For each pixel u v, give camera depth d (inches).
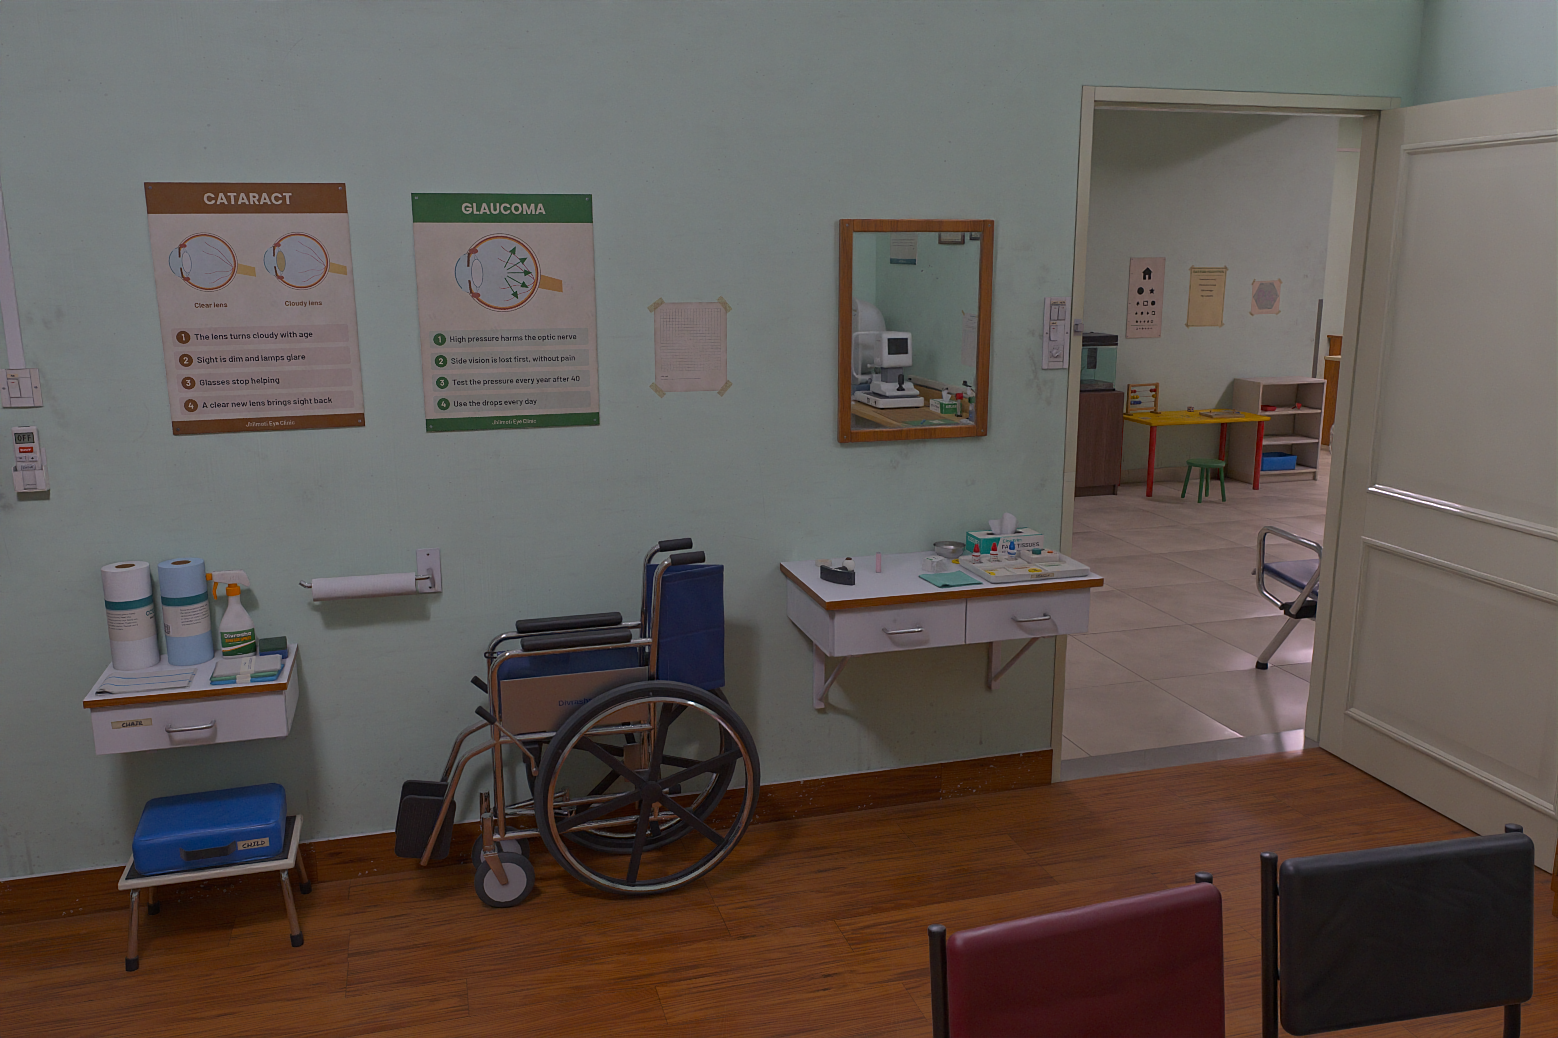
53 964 116.36
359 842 131.40
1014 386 142.50
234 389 119.16
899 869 133.67
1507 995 68.92
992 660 148.00
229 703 113.90
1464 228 137.53
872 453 139.29
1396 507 149.59
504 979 113.76
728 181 128.52
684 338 130.58
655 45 123.71
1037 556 136.42
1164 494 335.74
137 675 115.75
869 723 146.26
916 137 133.17
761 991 111.81
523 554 130.56
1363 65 146.62
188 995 111.46
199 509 120.72
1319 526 296.82
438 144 119.97
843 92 129.96
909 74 131.54
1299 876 65.73
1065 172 138.82
